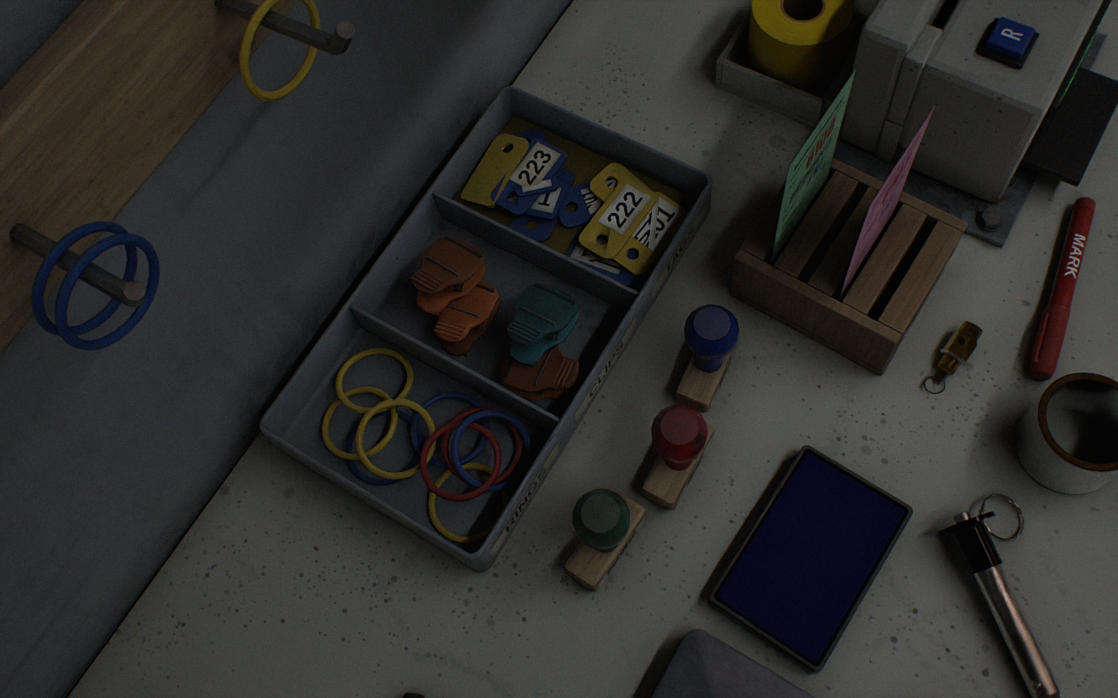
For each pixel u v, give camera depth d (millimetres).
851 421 681
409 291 747
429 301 706
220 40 492
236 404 684
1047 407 667
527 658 640
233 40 500
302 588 671
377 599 663
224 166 567
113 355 557
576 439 694
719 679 594
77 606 630
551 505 677
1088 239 718
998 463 661
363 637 654
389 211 747
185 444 654
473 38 742
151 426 614
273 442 686
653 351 715
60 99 427
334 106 632
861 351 678
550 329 672
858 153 756
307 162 633
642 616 643
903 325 648
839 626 625
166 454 640
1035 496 650
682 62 811
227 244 600
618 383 707
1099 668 607
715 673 596
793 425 684
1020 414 672
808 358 702
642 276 724
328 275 713
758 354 706
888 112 706
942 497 656
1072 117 728
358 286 711
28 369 507
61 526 583
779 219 633
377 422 708
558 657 638
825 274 667
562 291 735
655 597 647
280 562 679
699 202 713
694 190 745
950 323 702
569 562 640
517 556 666
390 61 663
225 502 699
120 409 582
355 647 652
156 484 645
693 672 600
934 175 733
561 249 741
